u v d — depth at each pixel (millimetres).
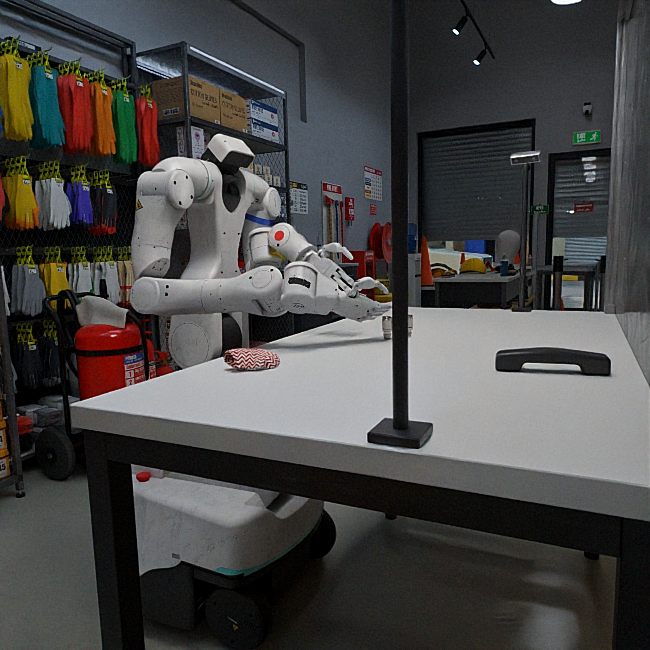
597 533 512
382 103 7296
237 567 1341
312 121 5556
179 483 1550
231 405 762
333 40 5910
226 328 1563
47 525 2099
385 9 7257
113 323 2451
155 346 3522
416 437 581
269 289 1158
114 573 810
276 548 1422
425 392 807
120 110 2984
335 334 1386
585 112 7161
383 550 1869
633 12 1417
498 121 7807
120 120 2992
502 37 7638
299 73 5415
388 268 7766
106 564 814
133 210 3424
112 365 2412
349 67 6308
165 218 1285
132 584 838
